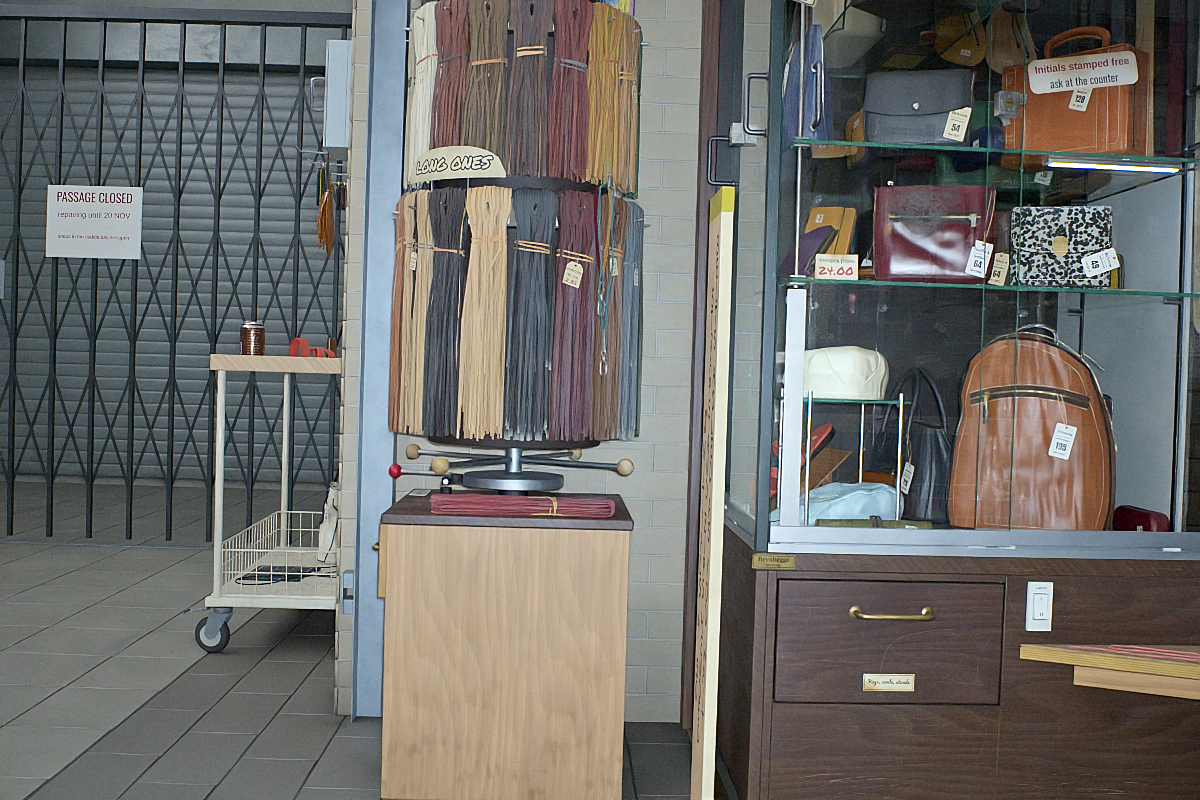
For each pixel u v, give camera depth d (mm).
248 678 2833
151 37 6904
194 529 5337
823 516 2024
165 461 7124
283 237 7125
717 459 1875
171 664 2935
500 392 2065
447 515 2059
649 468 2577
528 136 2057
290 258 7136
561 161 2070
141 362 7107
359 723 2507
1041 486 2003
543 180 2114
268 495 6836
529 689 2074
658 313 2571
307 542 5066
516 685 2073
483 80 2055
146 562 4414
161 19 4718
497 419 2041
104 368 7099
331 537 3606
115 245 4736
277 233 7132
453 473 2343
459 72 2072
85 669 2851
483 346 2042
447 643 2067
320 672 2918
